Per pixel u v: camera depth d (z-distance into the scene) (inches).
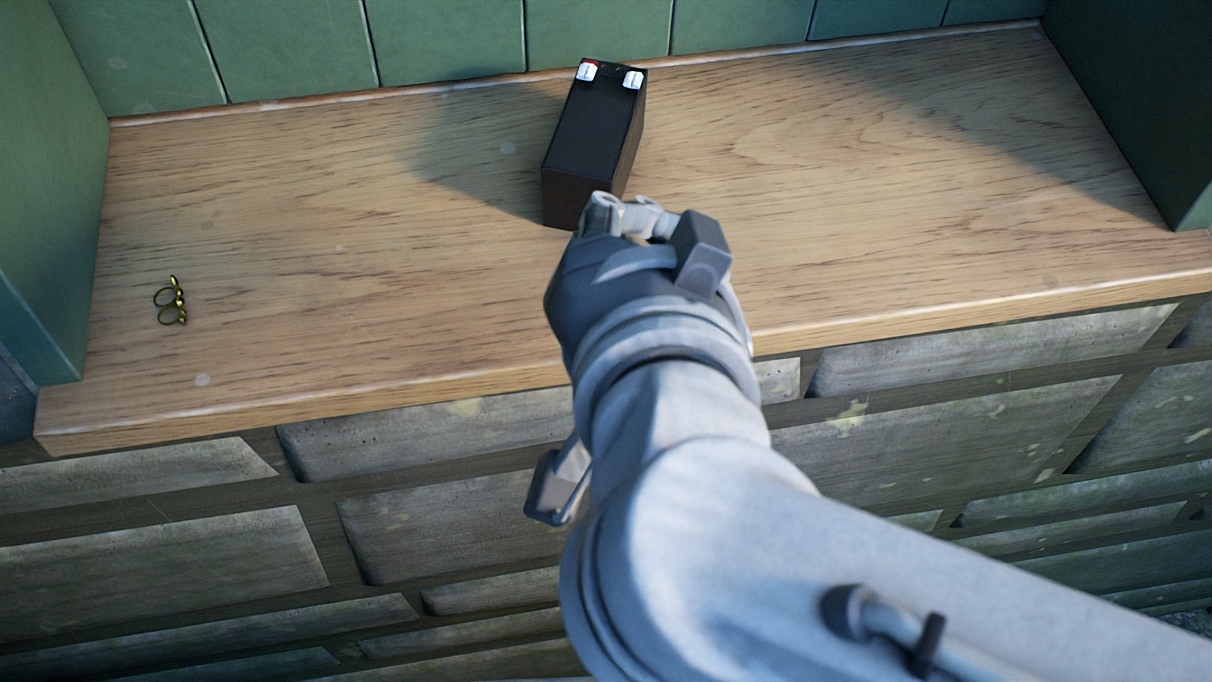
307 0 24.71
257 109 27.13
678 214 17.60
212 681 39.89
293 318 23.40
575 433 15.26
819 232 25.03
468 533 32.72
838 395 29.39
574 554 10.31
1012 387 31.56
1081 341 29.20
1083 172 26.27
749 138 26.76
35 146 21.52
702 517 9.56
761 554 9.32
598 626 9.80
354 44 26.00
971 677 8.19
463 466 29.54
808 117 27.21
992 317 24.58
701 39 27.85
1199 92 23.62
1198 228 25.15
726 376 12.70
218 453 26.31
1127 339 29.57
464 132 26.72
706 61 28.46
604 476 11.86
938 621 8.41
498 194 25.56
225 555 31.11
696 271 13.48
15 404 22.77
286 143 26.41
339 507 30.13
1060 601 8.85
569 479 15.59
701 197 25.60
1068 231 25.17
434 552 33.42
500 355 22.93
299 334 23.16
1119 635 8.61
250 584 33.21
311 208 25.22
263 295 23.74
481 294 23.85
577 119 24.16
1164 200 25.28
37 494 26.34
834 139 26.78
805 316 23.64
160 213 25.06
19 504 26.60
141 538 29.33
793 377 28.34
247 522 29.66
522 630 41.15
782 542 9.40
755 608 8.96
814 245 24.81
